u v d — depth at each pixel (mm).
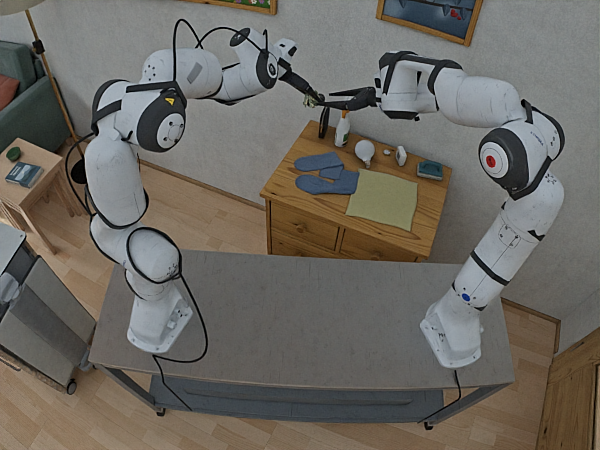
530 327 2021
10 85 2179
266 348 1115
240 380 1055
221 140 2141
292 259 1296
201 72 762
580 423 1347
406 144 1650
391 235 1389
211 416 1721
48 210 2398
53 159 1989
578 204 1435
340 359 1102
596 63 1015
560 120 1230
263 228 2375
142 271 847
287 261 1291
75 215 2381
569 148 1287
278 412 1550
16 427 1566
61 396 1698
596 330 1553
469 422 1715
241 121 1968
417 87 1024
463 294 860
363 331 1155
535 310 2040
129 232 866
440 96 809
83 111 2511
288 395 1501
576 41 1002
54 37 2040
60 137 2581
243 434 1678
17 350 1164
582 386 1457
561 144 682
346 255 1582
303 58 1546
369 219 1424
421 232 1401
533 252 1749
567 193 1428
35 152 2024
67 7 1806
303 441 1670
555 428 1515
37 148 2045
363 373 1078
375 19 1292
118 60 1985
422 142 1605
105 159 679
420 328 1163
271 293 1220
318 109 1714
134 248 846
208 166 2369
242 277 1250
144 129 665
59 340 1393
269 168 2148
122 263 871
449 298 1049
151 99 677
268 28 1499
